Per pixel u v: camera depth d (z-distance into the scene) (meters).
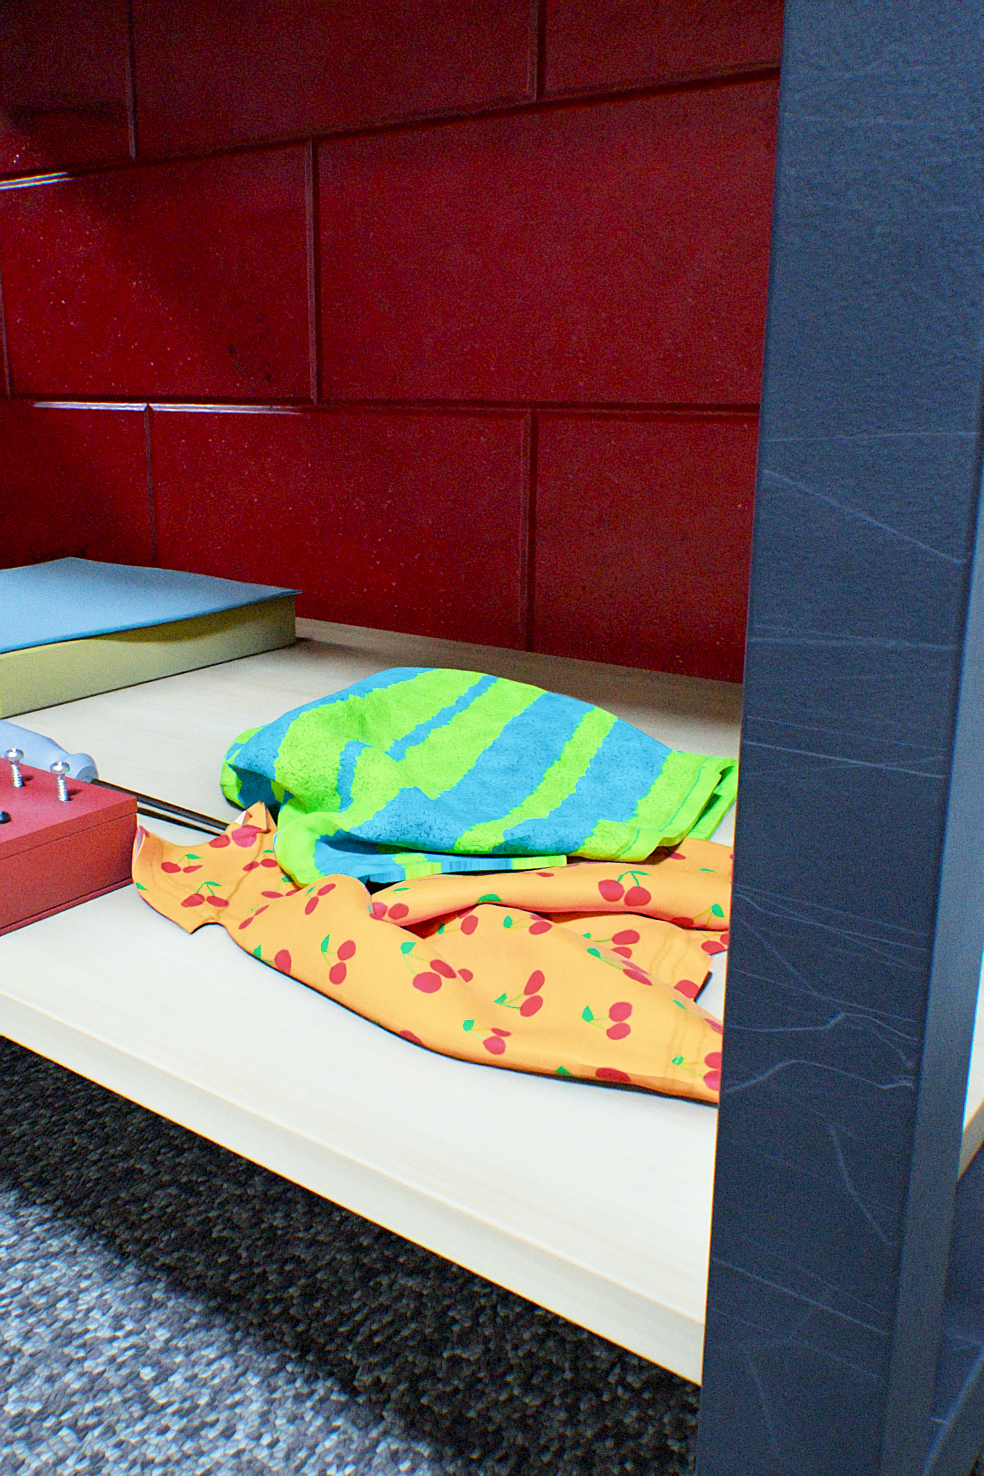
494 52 0.915
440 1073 0.396
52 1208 0.723
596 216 0.892
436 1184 0.343
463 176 0.950
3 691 0.784
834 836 0.220
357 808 0.539
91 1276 0.670
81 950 0.481
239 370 1.125
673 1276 0.308
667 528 0.905
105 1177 0.750
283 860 0.524
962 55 0.185
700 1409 0.262
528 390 0.952
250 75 1.053
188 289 1.143
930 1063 0.224
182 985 0.453
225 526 1.173
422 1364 0.609
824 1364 0.242
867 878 0.218
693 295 0.860
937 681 0.204
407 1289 0.658
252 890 0.525
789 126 0.202
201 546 1.197
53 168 1.220
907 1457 0.256
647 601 0.926
